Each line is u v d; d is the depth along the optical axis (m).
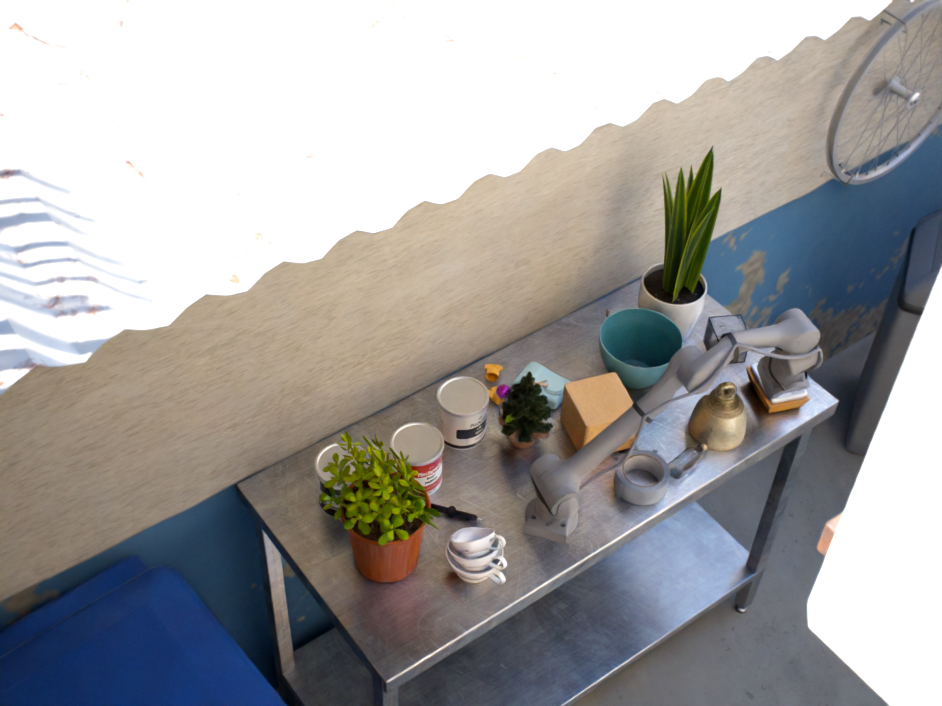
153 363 2.232
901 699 0.703
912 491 0.626
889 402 0.629
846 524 0.687
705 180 2.691
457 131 1.257
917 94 3.143
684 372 2.350
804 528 3.607
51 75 1.212
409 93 1.272
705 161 2.618
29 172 1.145
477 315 2.745
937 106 3.474
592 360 2.845
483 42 1.351
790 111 3.022
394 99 1.270
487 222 2.569
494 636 3.096
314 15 1.329
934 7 2.989
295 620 3.051
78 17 1.269
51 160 1.171
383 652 2.306
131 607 2.326
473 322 2.751
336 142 1.228
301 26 1.325
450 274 2.598
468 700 2.972
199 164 1.176
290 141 1.214
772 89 2.916
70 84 1.220
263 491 2.555
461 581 2.419
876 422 3.681
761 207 3.218
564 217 2.721
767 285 3.502
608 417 2.580
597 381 2.650
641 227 2.931
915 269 3.386
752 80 2.843
